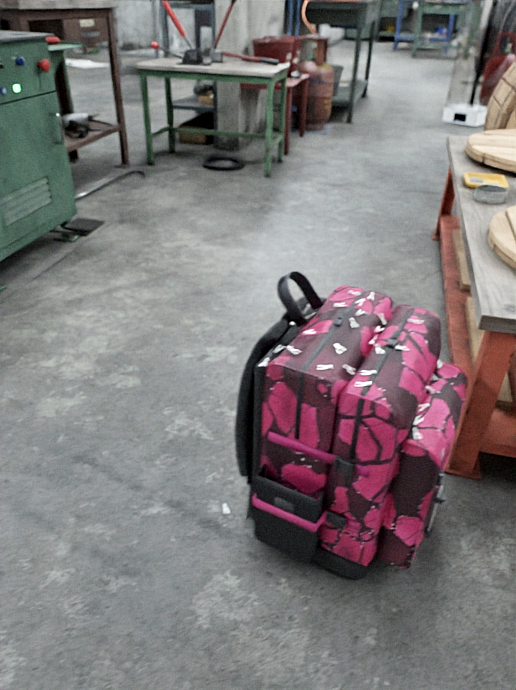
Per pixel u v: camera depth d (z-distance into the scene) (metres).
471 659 0.860
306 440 0.846
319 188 2.954
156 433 1.278
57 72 3.065
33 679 0.821
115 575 0.966
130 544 1.020
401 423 0.760
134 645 0.865
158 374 1.476
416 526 0.868
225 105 3.461
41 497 1.110
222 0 3.154
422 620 0.910
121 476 1.162
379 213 2.630
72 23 2.527
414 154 3.643
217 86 3.412
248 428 0.987
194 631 0.885
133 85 5.992
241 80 2.876
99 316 1.733
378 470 0.805
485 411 1.090
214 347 1.596
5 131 1.763
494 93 2.680
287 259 2.145
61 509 1.086
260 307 1.808
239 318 1.743
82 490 1.128
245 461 1.000
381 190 2.947
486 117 2.724
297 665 0.845
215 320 1.729
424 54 10.068
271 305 1.822
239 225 2.451
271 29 3.916
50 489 1.128
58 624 0.891
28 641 0.868
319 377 0.774
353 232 2.409
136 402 1.373
